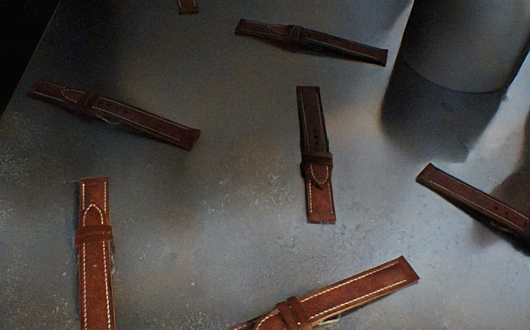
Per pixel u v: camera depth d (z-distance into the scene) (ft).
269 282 1.203
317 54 1.737
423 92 1.662
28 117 1.457
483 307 1.209
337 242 1.286
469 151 1.517
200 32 1.759
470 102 1.651
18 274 1.164
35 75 1.563
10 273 1.164
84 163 1.373
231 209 1.321
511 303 1.221
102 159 1.386
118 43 1.688
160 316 1.131
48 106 1.489
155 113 1.507
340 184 1.401
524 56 1.634
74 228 1.249
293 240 1.279
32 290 1.144
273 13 1.861
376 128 1.544
